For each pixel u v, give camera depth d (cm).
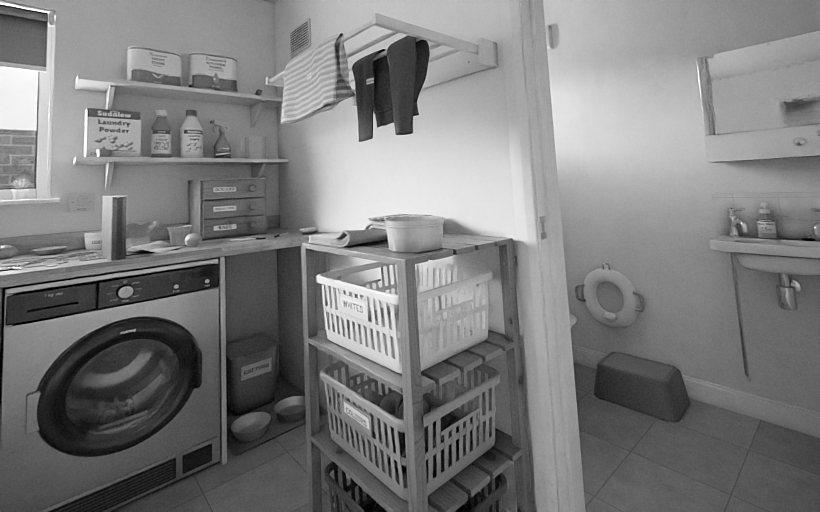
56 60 177.8
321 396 192.6
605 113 217.9
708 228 182.6
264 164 217.8
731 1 177.9
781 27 165.4
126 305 140.0
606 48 218.2
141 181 194.2
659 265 197.1
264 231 201.9
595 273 216.1
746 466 141.0
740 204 173.6
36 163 182.3
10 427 118.9
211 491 140.7
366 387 169.0
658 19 199.5
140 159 177.2
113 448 130.3
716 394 178.1
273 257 233.1
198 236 162.2
